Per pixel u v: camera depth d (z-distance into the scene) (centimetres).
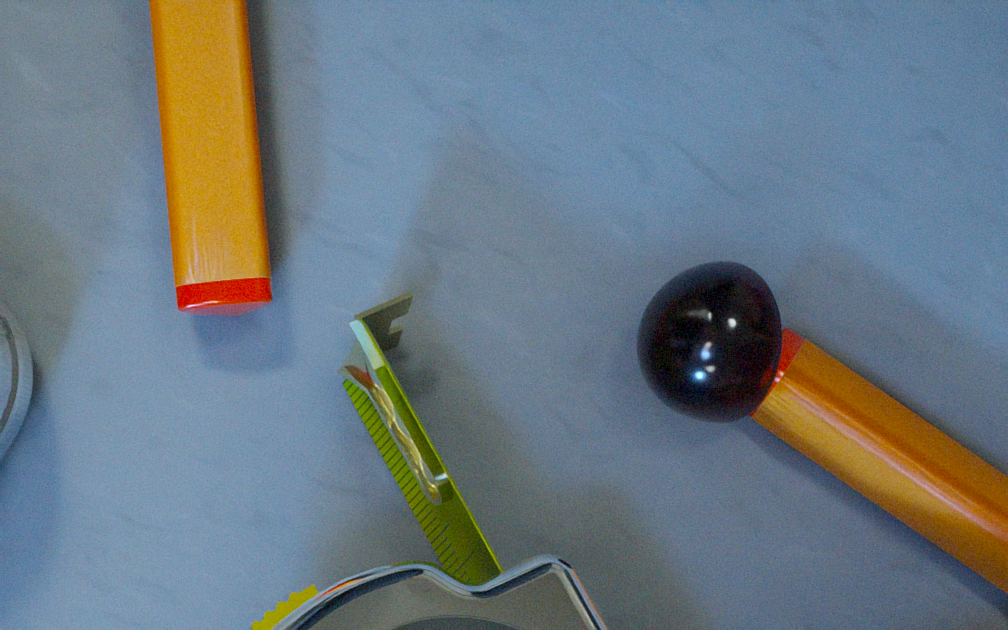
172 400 35.9
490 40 36.2
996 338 35.9
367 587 32.6
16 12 36.2
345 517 35.8
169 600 35.7
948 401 35.9
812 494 35.8
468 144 36.1
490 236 36.0
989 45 36.2
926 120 36.1
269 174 36.1
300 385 35.9
